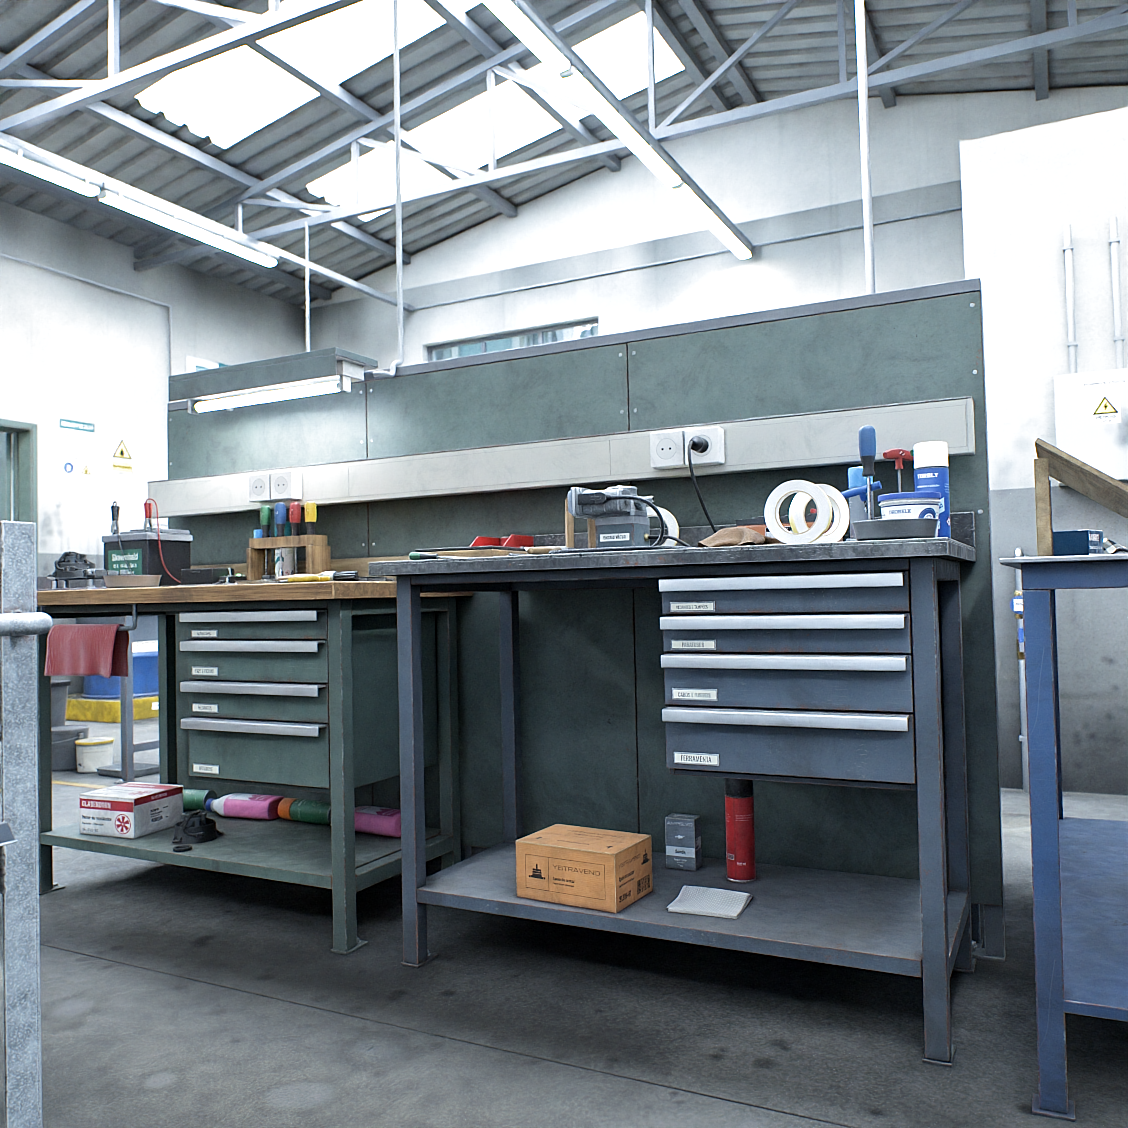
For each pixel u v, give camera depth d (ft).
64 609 8.960
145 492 26.049
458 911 8.347
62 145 21.707
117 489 25.272
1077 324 12.540
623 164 26.749
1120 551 7.177
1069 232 12.485
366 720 7.924
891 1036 5.827
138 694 22.935
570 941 7.566
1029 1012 6.099
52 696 16.446
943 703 6.870
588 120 24.646
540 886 6.770
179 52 15.954
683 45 21.927
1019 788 12.749
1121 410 12.008
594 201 27.134
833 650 5.778
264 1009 6.417
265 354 30.212
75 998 6.647
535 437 8.749
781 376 7.740
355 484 9.257
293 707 7.676
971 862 7.035
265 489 9.581
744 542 5.995
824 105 24.261
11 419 22.745
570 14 20.512
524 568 6.522
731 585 5.969
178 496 10.341
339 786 7.452
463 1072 5.511
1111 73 21.033
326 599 7.549
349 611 7.571
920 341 7.264
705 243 25.625
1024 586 5.018
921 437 6.939
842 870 7.451
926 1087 5.219
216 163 23.054
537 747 8.681
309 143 23.284
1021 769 12.743
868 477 6.472
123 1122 5.039
